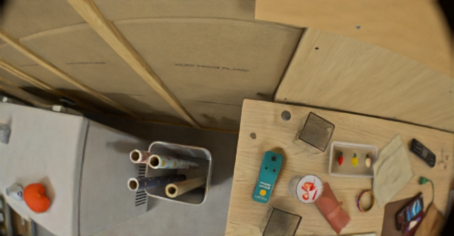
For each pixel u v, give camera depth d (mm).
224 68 550
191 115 1216
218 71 575
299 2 230
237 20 356
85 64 605
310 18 255
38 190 603
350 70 386
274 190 588
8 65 599
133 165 1192
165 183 1043
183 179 1398
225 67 544
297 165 597
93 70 655
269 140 617
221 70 566
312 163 594
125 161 1093
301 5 235
